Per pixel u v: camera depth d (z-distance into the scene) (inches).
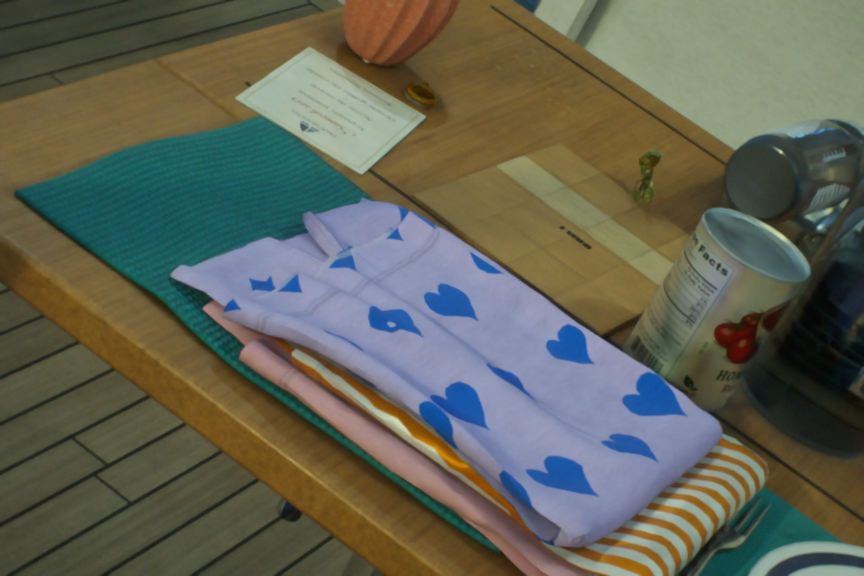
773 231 58.65
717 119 147.24
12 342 99.95
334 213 56.39
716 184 72.33
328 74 65.20
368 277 54.00
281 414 49.01
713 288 56.45
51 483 92.65
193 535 94.16
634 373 54.92
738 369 57.76
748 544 53.49
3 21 126.25
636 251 64.50
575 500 48.28
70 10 131.49
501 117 68.70
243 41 64.53
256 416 48.49
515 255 60.55
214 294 50.74
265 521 97.40
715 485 52.42
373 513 47.46
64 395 98.37
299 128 61.21
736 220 58.27
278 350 50.14
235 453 48.48
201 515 95.65
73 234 51.07
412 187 61.54
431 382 50.82
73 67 125.52
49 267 49.70
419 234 56.61
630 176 69.52
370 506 47.61
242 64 63.16
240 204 56.00
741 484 53.22
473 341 53.55
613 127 72.35
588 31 149.75
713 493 51.97
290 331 49.17
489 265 56.29
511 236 61.44
